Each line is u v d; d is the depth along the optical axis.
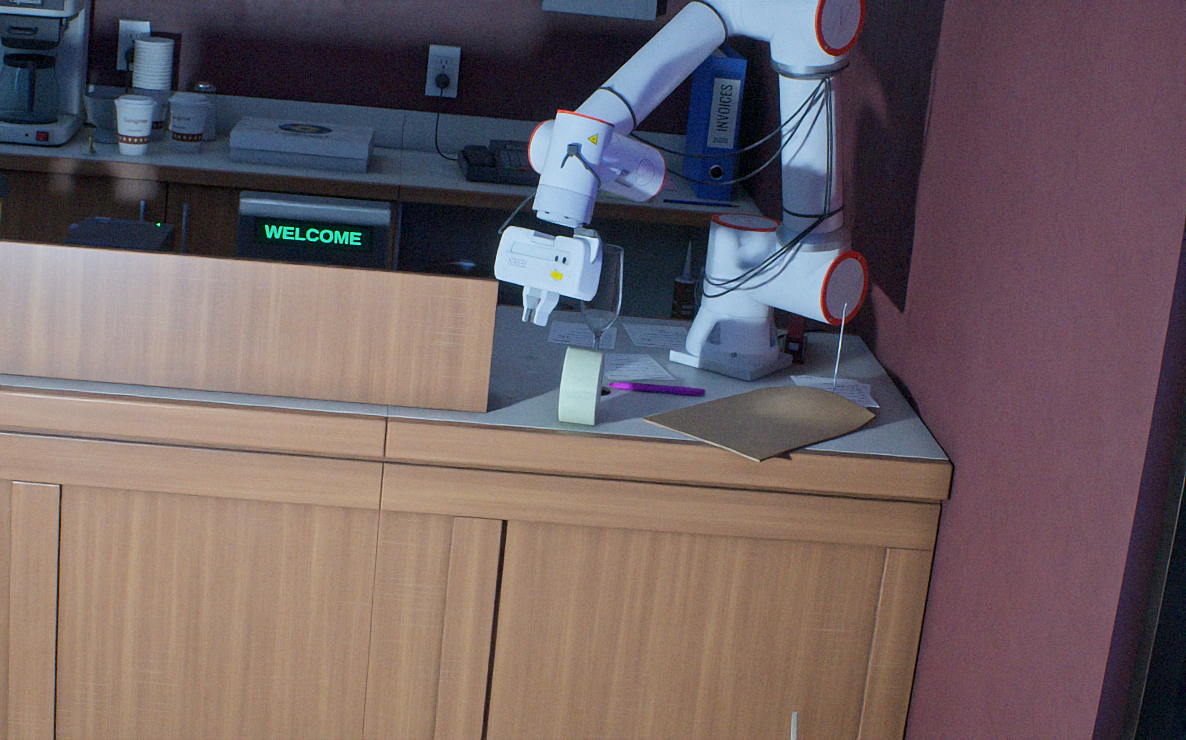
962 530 3.051
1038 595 2.681
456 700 3.192
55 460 3.047
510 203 4.763
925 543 3.179
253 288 3.044
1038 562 2.692
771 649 3.219
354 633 3.164
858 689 3.248
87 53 4.951
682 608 3.191
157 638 3.144
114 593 3.120
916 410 3.365
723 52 5.134
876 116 3.798
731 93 4.882
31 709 3.148
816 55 3.176
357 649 3.171
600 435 3.077
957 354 3.153
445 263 5.026
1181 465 2.321
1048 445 2.692
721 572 3.180
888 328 3.592
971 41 3.197
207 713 3.182
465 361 3.096
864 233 3.826
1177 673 2.372
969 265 3.124
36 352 3.045
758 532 3.154
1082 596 2.514
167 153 4.820
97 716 3.171
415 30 5.091
